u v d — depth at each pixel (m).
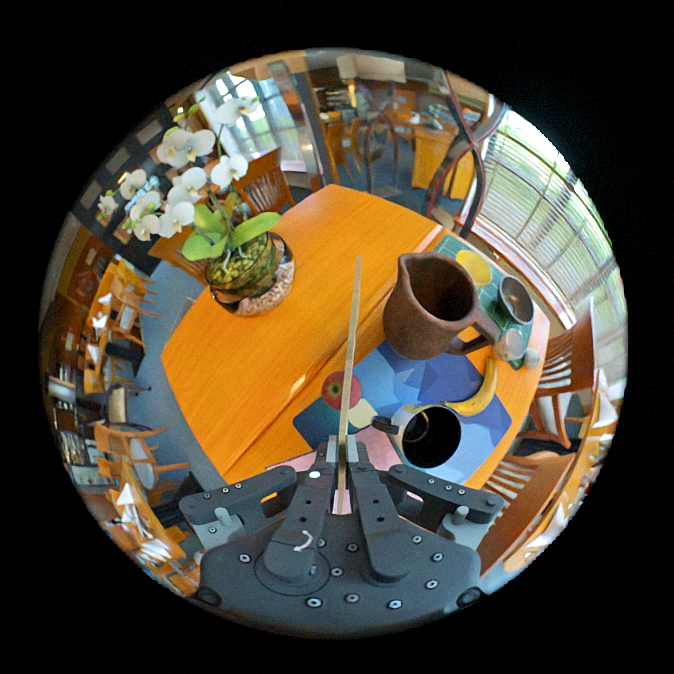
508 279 0.292
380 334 0.361
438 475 0.260
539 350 0.272
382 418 0.291
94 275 0.858
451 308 0.252
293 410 0.348
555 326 0.696
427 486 0.054
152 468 0.719
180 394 0.407
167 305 1.724
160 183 1.149
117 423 0.796
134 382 1.552
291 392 0.360
